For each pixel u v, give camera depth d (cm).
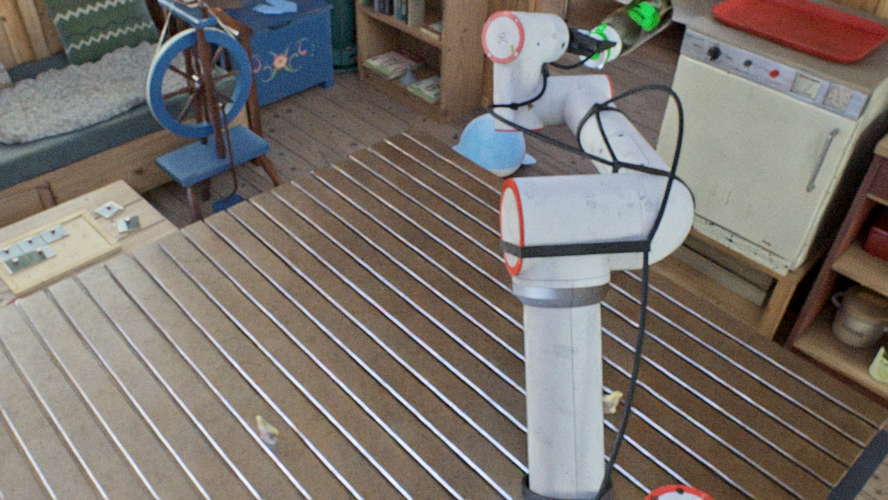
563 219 84.7
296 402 133.9
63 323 146.9
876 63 199.7
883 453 129.5
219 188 320.2
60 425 128.7
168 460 124.0
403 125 364.0
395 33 396.7
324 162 337.6
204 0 240.6
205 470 122.8
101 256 208.4
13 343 142.6
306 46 365.9
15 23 309.3
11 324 146.3
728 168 226.8
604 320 151.8
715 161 228.9
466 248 167.9
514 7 336.4
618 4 487.1
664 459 127.0
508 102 120.7
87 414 130.6
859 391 240.7
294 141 350.2
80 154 273.0
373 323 149.3
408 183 186.4
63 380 136.1
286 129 358.1
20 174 260.7
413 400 135.0
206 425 129.5
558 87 121.1
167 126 265.5
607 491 90.3
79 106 278.8
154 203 310.9
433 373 139.9
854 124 195.0
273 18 348.7
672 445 129.2
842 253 229.0
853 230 222.8
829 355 243.0
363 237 170.4
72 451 126.2
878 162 202.3
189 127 272.2
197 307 151.3
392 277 159.8
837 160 202.1
